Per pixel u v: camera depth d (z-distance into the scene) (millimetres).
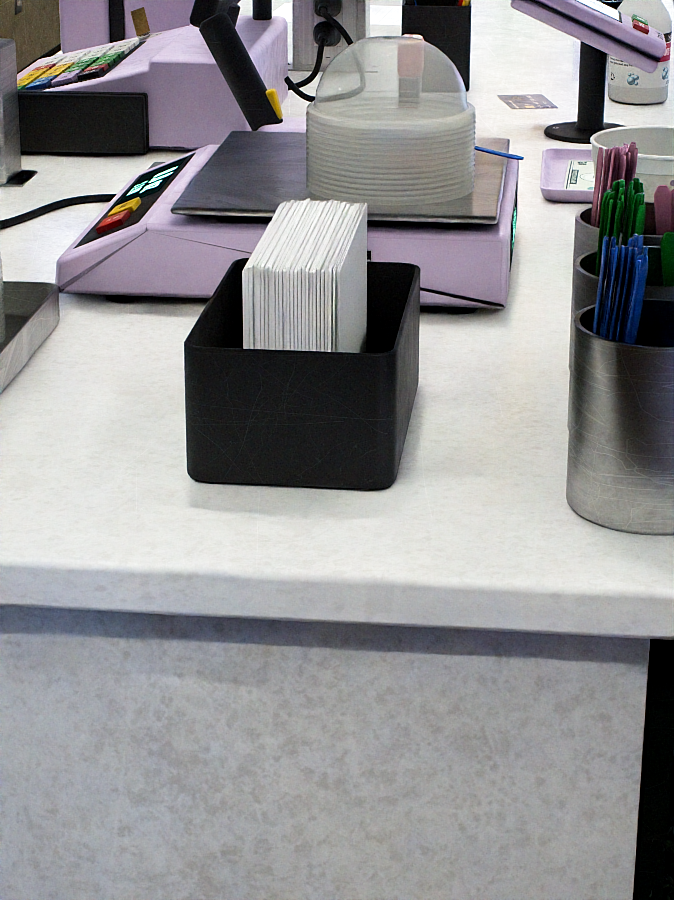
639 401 1112
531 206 1855
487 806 1151
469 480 1217
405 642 1121
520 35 2759
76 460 1246
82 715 1159
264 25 2225
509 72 2495
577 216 1370
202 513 1168
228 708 1147
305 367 1175
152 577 1099
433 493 1198
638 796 1139
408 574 1089
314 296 1175
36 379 1390
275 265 1185
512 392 1369
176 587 1100
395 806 1158
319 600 1093
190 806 1173
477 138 1757
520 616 1084
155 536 1136
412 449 1266
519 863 1162
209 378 1184
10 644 1148
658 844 1146
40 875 1200
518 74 2482
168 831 1180
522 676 1120
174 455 1255
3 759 1175
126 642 1140
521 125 2195
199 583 1098
